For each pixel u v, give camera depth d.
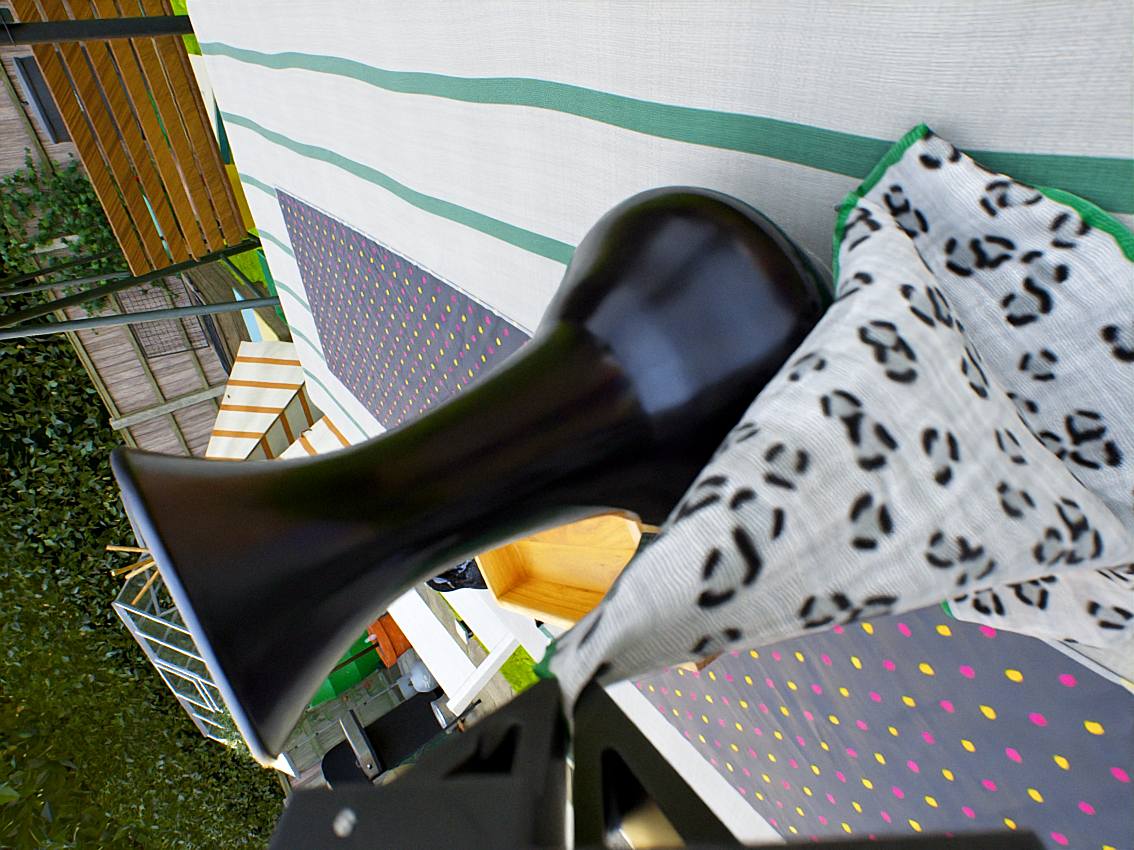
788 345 0.196
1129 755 0.231
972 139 0.195
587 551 0.503
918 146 0.197
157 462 0.154
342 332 0.894
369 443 0.189
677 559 0.127
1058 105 0.175
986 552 0.150
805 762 0.396
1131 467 0.195
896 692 0.312
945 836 0.067
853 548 0.138
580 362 0.205
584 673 0.117
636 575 0.128
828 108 0.226
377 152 0.562
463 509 0.184
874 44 0.203
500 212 0.436
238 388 3.888
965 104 0.192
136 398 6.854
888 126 0.212
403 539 0.175
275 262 1.060
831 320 0.171
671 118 0.286
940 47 0.189
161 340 6.760
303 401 4.005
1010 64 0.178
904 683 0.305
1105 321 0.187
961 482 0.151
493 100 0.391
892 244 0.185
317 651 0.158
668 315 0.203
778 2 0.222
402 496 0.177
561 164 0.363
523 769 0.090
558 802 0.102
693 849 0.068
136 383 6.791
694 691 0.475
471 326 0.543
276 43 0.654
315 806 0.076
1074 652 0.233
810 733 0.380
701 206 0.214
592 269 0.229
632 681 0.558
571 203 0.370
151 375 6.819
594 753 0.107
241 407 3.821
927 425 0.151
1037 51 0.173
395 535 0.174
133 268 2.437
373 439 0.191
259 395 3.880
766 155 0.256
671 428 0.203
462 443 0.188
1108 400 0.194
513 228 0.431
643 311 0.206
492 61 0.374
